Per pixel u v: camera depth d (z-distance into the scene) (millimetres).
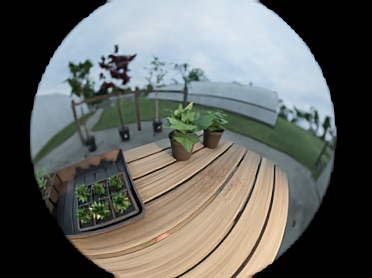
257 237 74
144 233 113
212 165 341
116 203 113
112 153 283
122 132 1772
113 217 96
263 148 1885
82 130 2381
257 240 71
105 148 1563
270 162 329
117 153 298
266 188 205
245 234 96
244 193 211
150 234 114
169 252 80
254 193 202
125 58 1202
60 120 1992
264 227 93
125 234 96
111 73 1038
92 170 224
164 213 170
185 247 94
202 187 249
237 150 440
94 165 231
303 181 567
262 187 214
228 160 367
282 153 1607
